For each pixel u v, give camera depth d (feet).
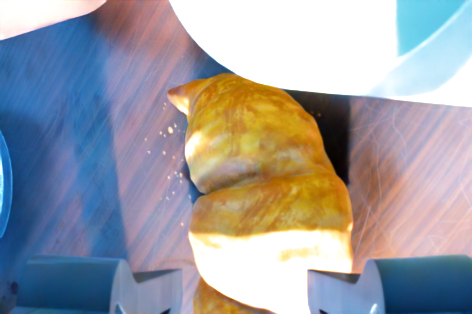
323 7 0.457
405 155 0.786
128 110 1.194
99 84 1.267
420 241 0.753
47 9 1.130
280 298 0.735
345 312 0.480
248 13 0.509
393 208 0.787
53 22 1.217
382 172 0.807
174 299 0.615
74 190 1.282
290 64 0.473
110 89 1.240
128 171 1.173
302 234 0.728
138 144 1.162
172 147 1.098
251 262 0.742
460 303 0.379
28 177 1.408
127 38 1.222
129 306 0.472
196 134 0.858
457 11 0.382
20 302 0.443
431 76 0.456
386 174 0.802
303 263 0.723
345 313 0.480
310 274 0.608
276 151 0.796
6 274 1.425
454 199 0.729
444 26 0.388
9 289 1.409
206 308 0.806
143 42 1.187
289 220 0.736
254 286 0.746
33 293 0.444
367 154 0.827
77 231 1.259
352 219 0.772
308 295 0.614
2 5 1.059
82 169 1.272
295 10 0.475
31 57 1.457
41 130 1.393
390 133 0.806
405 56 0.406
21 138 1.447
